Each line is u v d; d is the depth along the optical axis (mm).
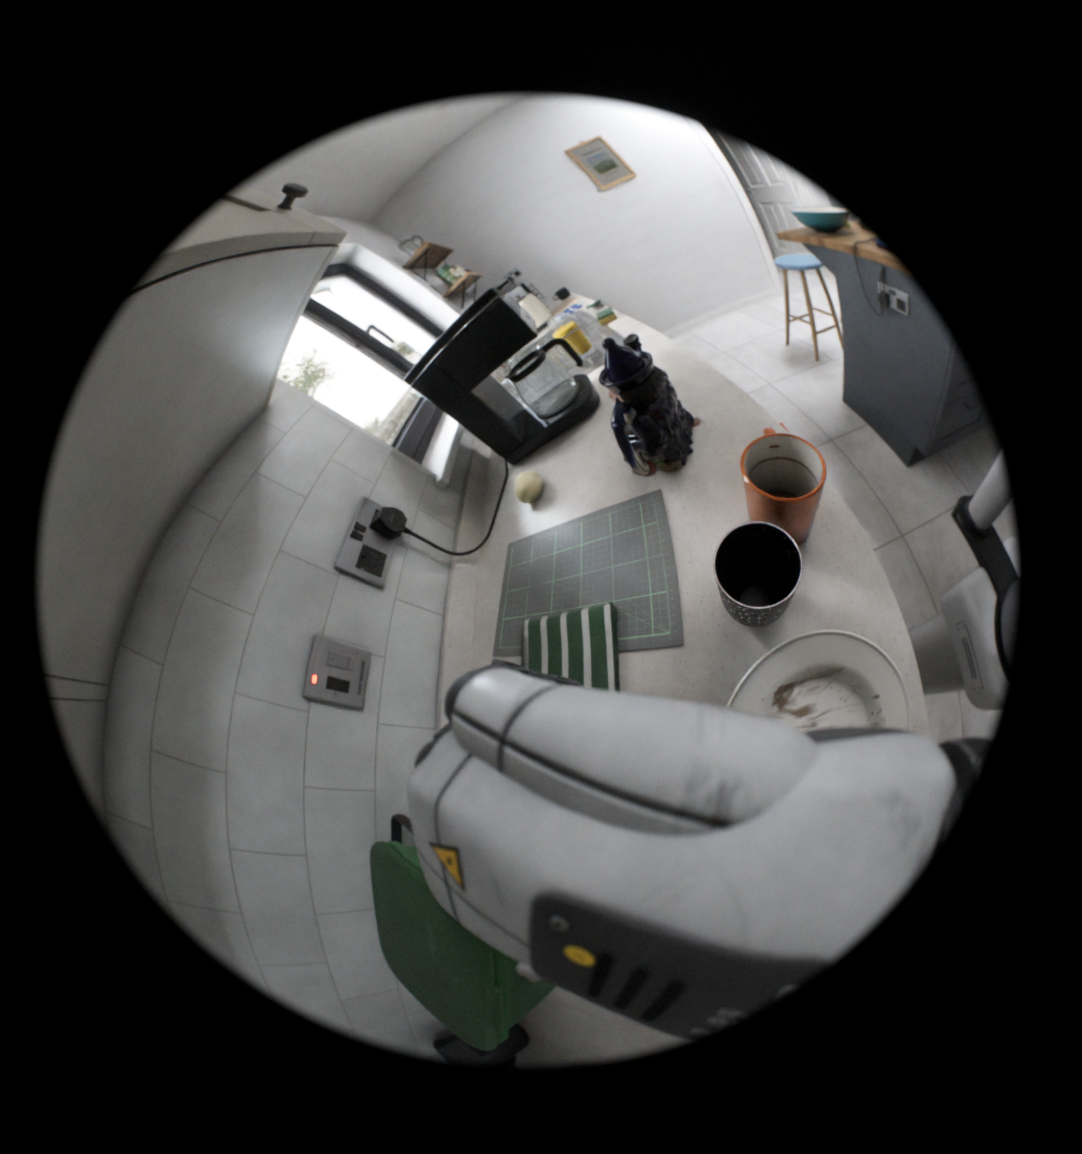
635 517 369
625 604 334
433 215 800
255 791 162
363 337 674
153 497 109
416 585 466
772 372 1023
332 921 121
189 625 167
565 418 529
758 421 272
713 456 313
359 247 607
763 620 174
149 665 110
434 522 546
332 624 328
